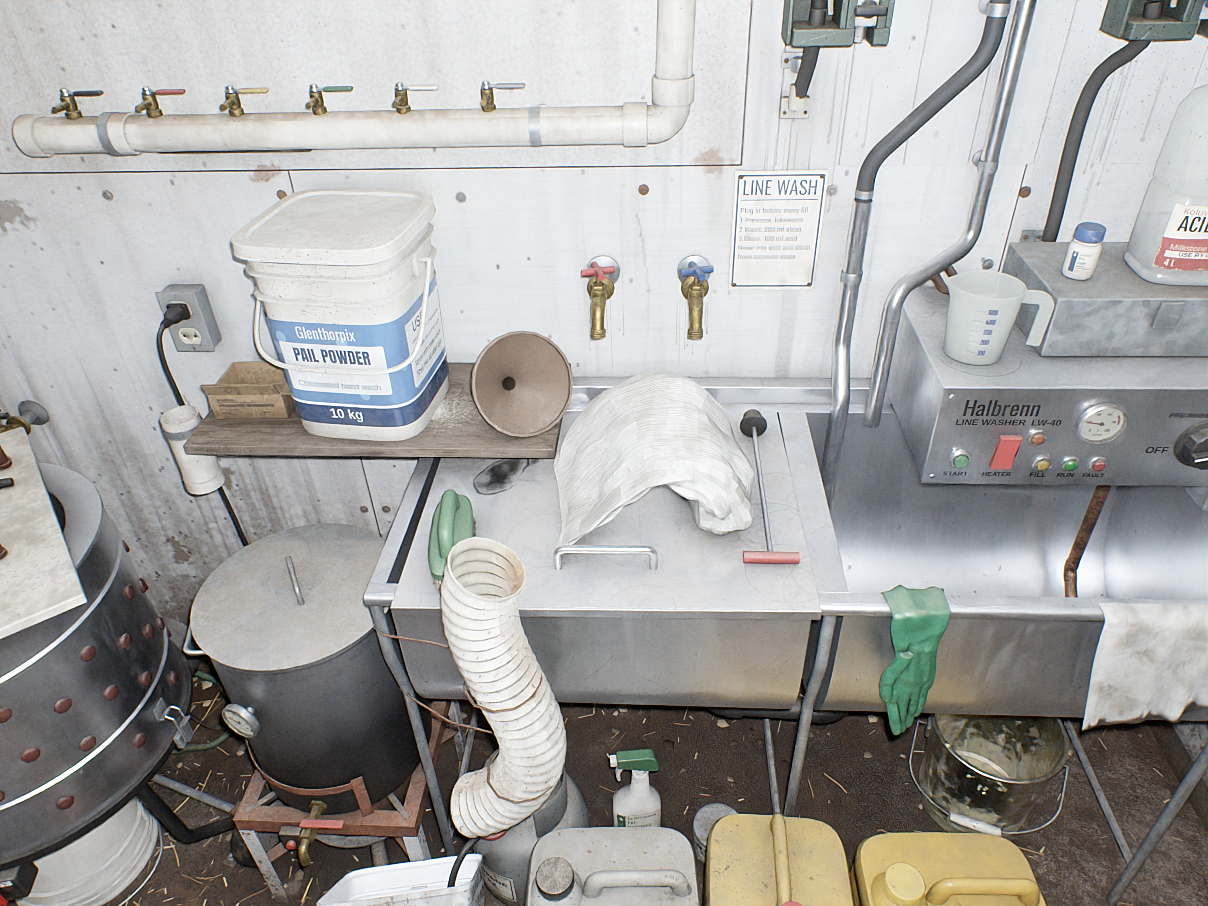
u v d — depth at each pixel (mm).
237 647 1292
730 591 1178
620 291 1500
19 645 1201
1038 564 1667
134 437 1759
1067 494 1623
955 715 1848
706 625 1225
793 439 1476
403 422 1371
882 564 1685
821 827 1443
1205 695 1196
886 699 1212
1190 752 1784
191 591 2029
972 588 1665
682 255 1453
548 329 1553
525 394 1444
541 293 1511
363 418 1368
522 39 1264
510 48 1272
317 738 1377
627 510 1328
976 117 1293
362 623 1326
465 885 1338
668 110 1214
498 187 1401
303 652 1280
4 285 1563
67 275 1543
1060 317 1191
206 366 1643
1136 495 1547
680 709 2046
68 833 1374
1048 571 1664
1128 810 1803
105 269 1531
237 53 1299
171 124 1272
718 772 1904
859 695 1306
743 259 1447
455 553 1039
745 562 1212
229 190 1430
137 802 1788
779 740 1967
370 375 1313
